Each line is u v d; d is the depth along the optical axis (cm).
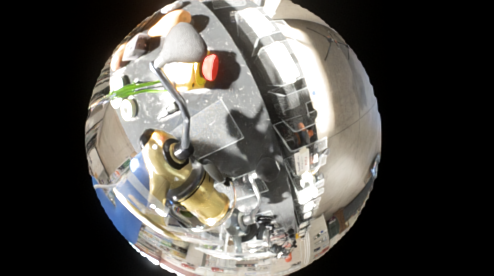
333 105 104.0
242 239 16.2
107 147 177.1
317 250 105.6
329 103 104.1
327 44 67.3
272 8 43.4
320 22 37.4
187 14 9.3
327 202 194.8
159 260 228.7
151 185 7.8
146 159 8.6
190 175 11.0
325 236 135.7
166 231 5.9
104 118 137.3
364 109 90.5
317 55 81.1
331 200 192.3
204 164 13.4
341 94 95.0
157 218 6.2
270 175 15.4
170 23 8.8
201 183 10.6
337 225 206.8
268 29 14.5
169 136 11.6
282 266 124.5
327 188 168.4
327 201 192.4
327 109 107.7
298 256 136.6
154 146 9.0
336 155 133.9
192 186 9.8
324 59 80.4
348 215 173.6
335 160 138.1
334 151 131.2
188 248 115.7
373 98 62.7
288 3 21.0
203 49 5.7
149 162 8.5
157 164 8.8
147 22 8.0
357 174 153.5
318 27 54.7
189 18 10.7
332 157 136.0
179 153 10.1
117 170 78.9
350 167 143.6
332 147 128.7
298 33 72.5
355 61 53.5
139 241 200.6
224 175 15.3
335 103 102.3
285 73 18.5
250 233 16.9
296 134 29.3
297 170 25.8
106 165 229.5
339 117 108.8
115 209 7.8
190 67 11.8
